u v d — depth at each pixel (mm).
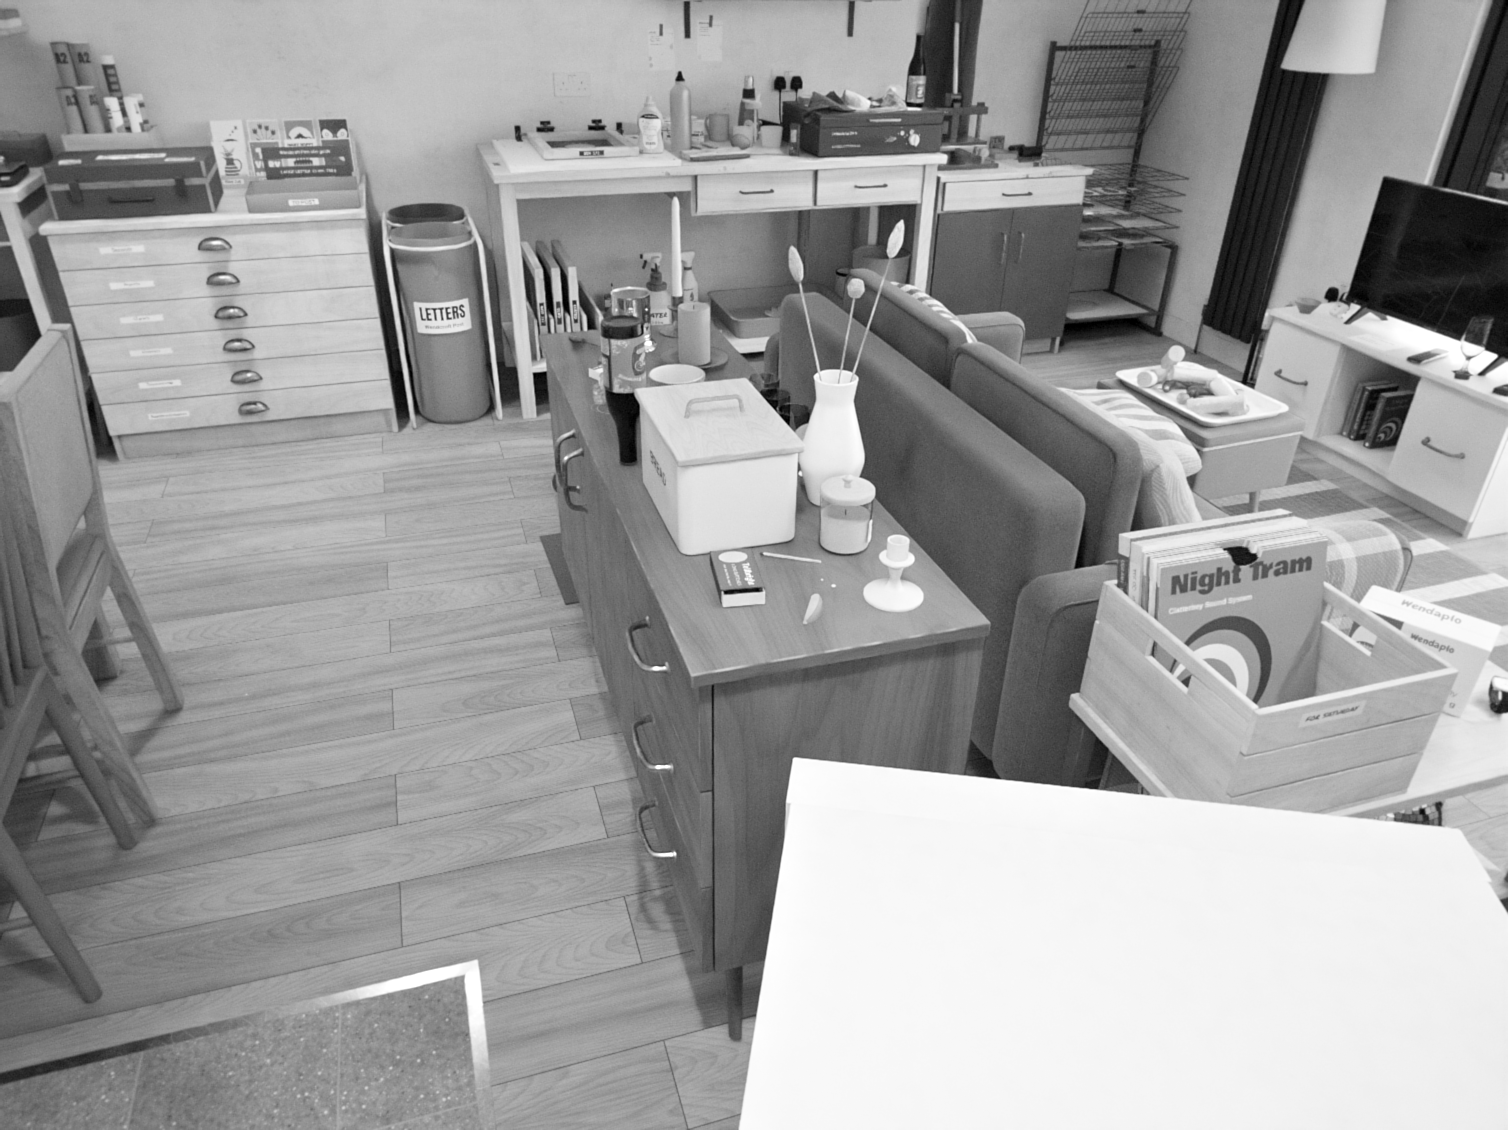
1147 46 4627
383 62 3915
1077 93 4614
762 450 1507
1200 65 4574
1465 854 935
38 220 3470
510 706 2500
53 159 3361
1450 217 3347
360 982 1829
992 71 4628
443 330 3778
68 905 1967
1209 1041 769
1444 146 3605
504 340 4466
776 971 817
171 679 2445
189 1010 1777
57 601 1888
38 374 1860
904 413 2255
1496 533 3313
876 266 4278
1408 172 3706
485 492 3482
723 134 4208
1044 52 4657
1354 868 917
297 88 3873
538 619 2826
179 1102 1635
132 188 3327
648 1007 1792
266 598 2900
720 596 1448
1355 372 3673
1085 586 1853
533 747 2372
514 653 2688
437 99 4028
